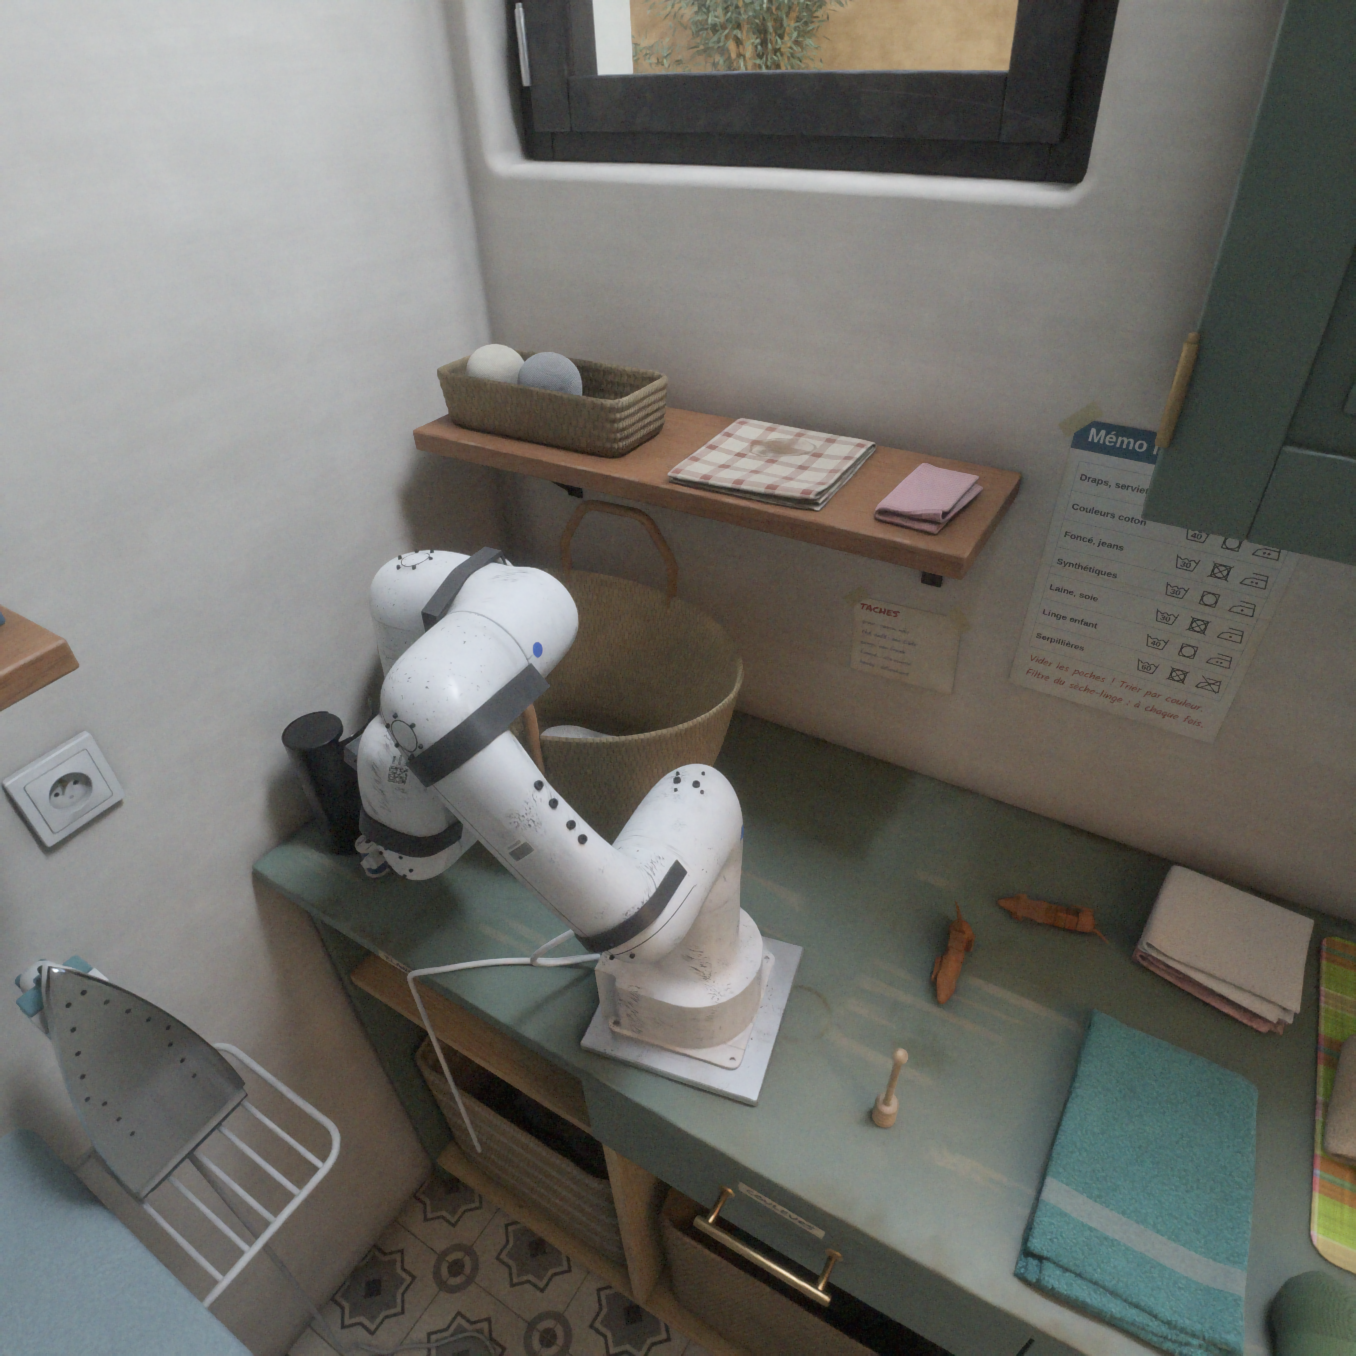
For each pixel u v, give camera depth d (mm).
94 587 744
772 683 1126
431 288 967
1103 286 688
